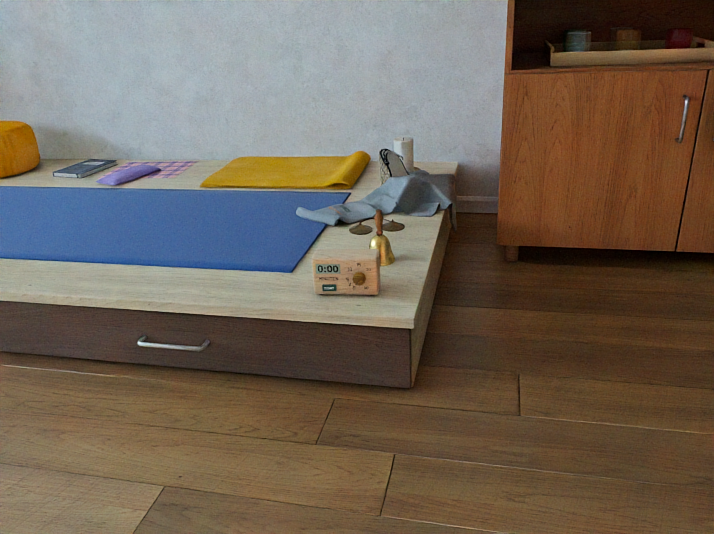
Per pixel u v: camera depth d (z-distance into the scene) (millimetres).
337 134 2332
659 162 1635
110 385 1392
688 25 1903
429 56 2138
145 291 1373
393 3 2092
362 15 2130
